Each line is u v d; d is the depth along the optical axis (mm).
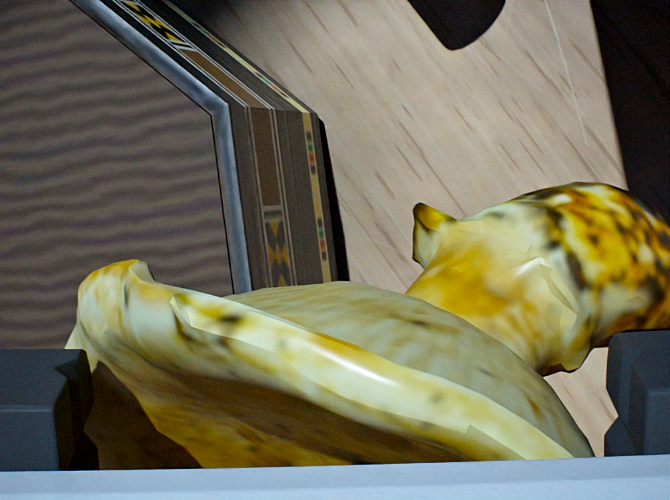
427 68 278
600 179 270
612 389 130
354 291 123
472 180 277
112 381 135
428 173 279
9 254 250
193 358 111
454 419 101
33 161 248
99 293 125
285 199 258
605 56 268
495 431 101
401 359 108
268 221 249
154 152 241
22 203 249
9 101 248
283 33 286
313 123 278
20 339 250
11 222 250
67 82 245
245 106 244
